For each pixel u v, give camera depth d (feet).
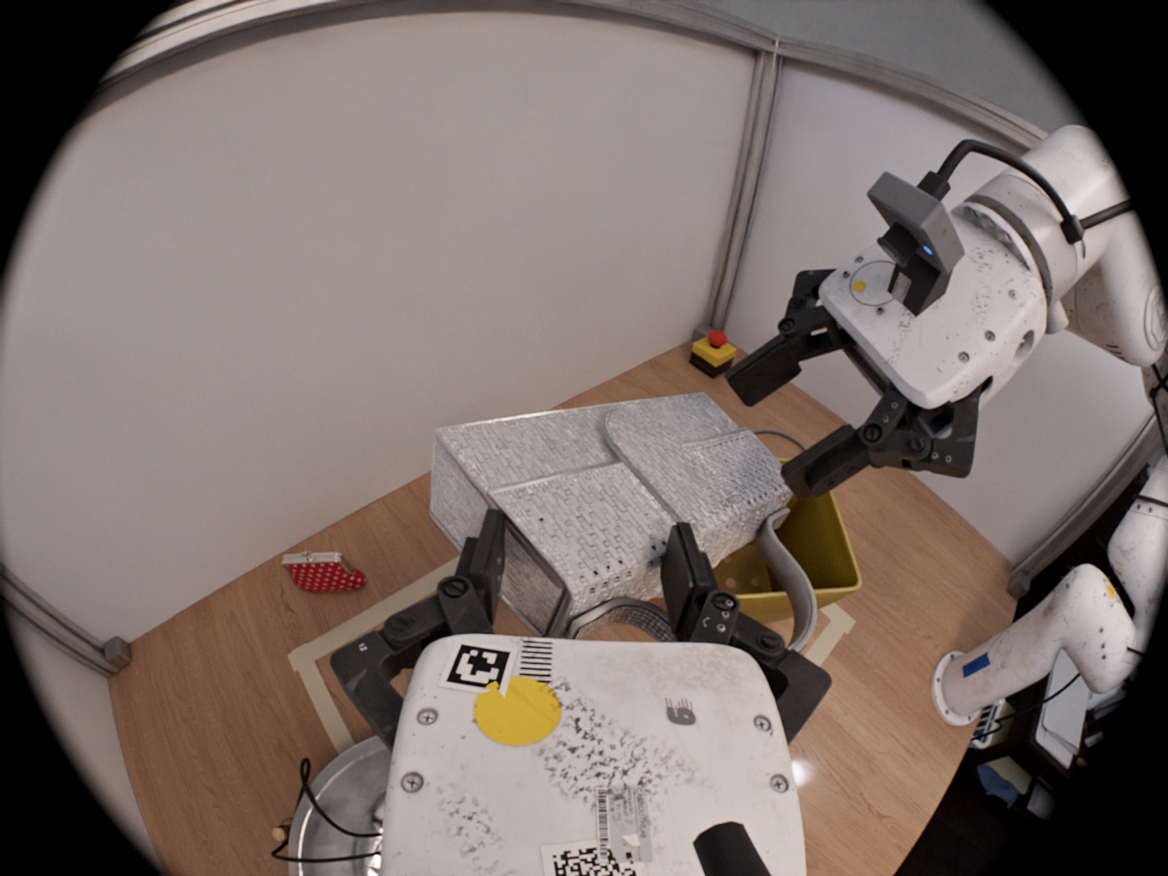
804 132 2.017
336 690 1.508
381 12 0.846
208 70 0.633
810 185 2.190
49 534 0.871
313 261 1.292
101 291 0.767
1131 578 0.655
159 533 1.337
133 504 1.186
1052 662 0.921
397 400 1.920
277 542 1.864
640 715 0.308
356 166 1.180
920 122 1.445
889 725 1.429
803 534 1.808
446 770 0.251
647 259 2.433
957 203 1.531
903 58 3.921
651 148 1.913
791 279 2.643
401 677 1.591
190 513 1.424
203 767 1.106
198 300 1.061
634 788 0.247
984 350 0.445
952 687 1.404
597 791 0.243
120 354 0.921
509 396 2.404
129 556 1.247
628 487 0.702
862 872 0.967
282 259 1.206
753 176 2.343
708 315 3.213
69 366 0.771
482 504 0.638
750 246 2.766
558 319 2.287
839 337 0.703
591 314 2.427
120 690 1.188
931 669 1.585
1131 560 0.662
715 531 0.692
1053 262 0.381
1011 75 2.658
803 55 1.621
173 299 0.990
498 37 1.135
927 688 1.520
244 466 1.531
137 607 1.363
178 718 1.220
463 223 1.598
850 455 0.582
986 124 1.097
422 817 0.216
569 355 2.521
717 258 2.876
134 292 0.867
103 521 1.090
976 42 2.754
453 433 0.692
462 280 1.768
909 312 0.540
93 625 1.164
